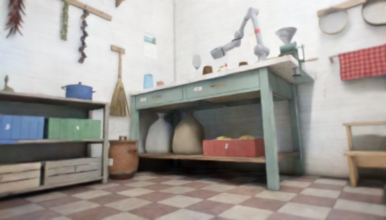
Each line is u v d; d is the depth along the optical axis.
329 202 1.173
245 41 2.540
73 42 2.111
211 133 2.687
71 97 1.814
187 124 2.164
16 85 1.728
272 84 1.693
